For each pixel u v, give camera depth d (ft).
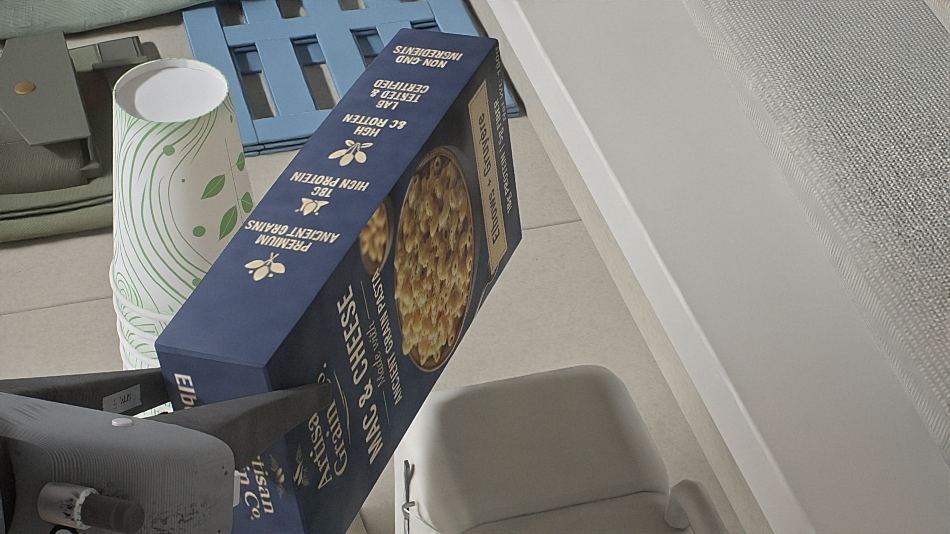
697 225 1.749
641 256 1.755
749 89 1.844
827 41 1.873
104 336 3.936
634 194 1.785
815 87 1.807
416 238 2.248
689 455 3.697
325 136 2.269
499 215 2.514
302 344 2.003
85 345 3.912
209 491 1.590
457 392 2.529
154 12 4.840
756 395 1.568
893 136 1.746
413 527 2.485
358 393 2.156
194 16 4.846
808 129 1.756
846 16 1.911
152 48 4.810
